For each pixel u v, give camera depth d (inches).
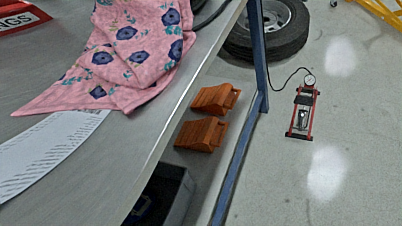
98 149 14.98
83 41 21.06
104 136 15.53
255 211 43.48
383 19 79.93
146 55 18.01
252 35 40.31
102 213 12.96
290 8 72.83
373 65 68.85
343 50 72.12
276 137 53.24
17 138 15.57
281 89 60.50
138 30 19.76
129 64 17.39
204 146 39.93
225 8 25.27
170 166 33.68
